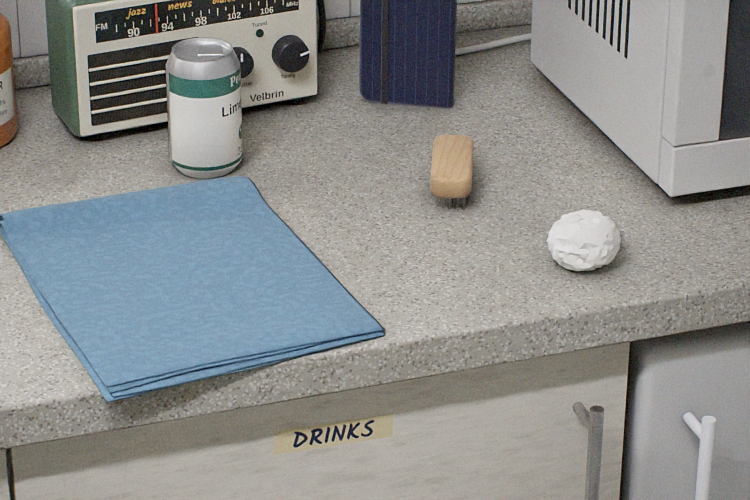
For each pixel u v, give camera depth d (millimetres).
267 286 1773
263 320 1722
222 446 1721
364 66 2098
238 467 1735
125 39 1991
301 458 1751
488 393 1783
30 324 1727
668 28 1857
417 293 1775
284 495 1762
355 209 1910
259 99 2078
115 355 1669
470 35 2271
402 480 1794
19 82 2139
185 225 1868
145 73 2013
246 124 2069
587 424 1791
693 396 1850
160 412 1662
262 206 1902
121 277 1785
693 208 1914
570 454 1839
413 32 2073
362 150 2018
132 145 2027
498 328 1730
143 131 2055
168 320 1722
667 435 1859
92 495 1702
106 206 1876
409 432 1774
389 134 2050
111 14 1974
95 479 1696
